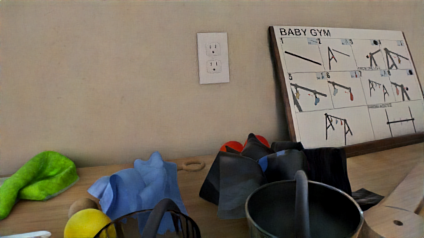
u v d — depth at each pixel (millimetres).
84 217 229
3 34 437
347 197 149
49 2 447
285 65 504
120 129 520
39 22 449
